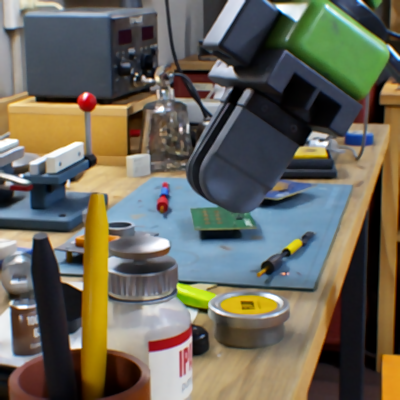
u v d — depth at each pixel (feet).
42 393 1.547
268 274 2.751
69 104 4.412
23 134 4.434
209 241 3.097
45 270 1.303
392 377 3.168
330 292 2.656
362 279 5.443
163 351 1.808
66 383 1.380
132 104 4.390
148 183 3.940
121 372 1.552
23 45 5.568
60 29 4.338
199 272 2.784
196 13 9.409
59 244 3.120
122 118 4.305
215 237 3.129
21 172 4.064
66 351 1.363
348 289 5.475
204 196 1.791
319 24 1.617
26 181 2.634
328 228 3.235
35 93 4.447
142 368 1.494
